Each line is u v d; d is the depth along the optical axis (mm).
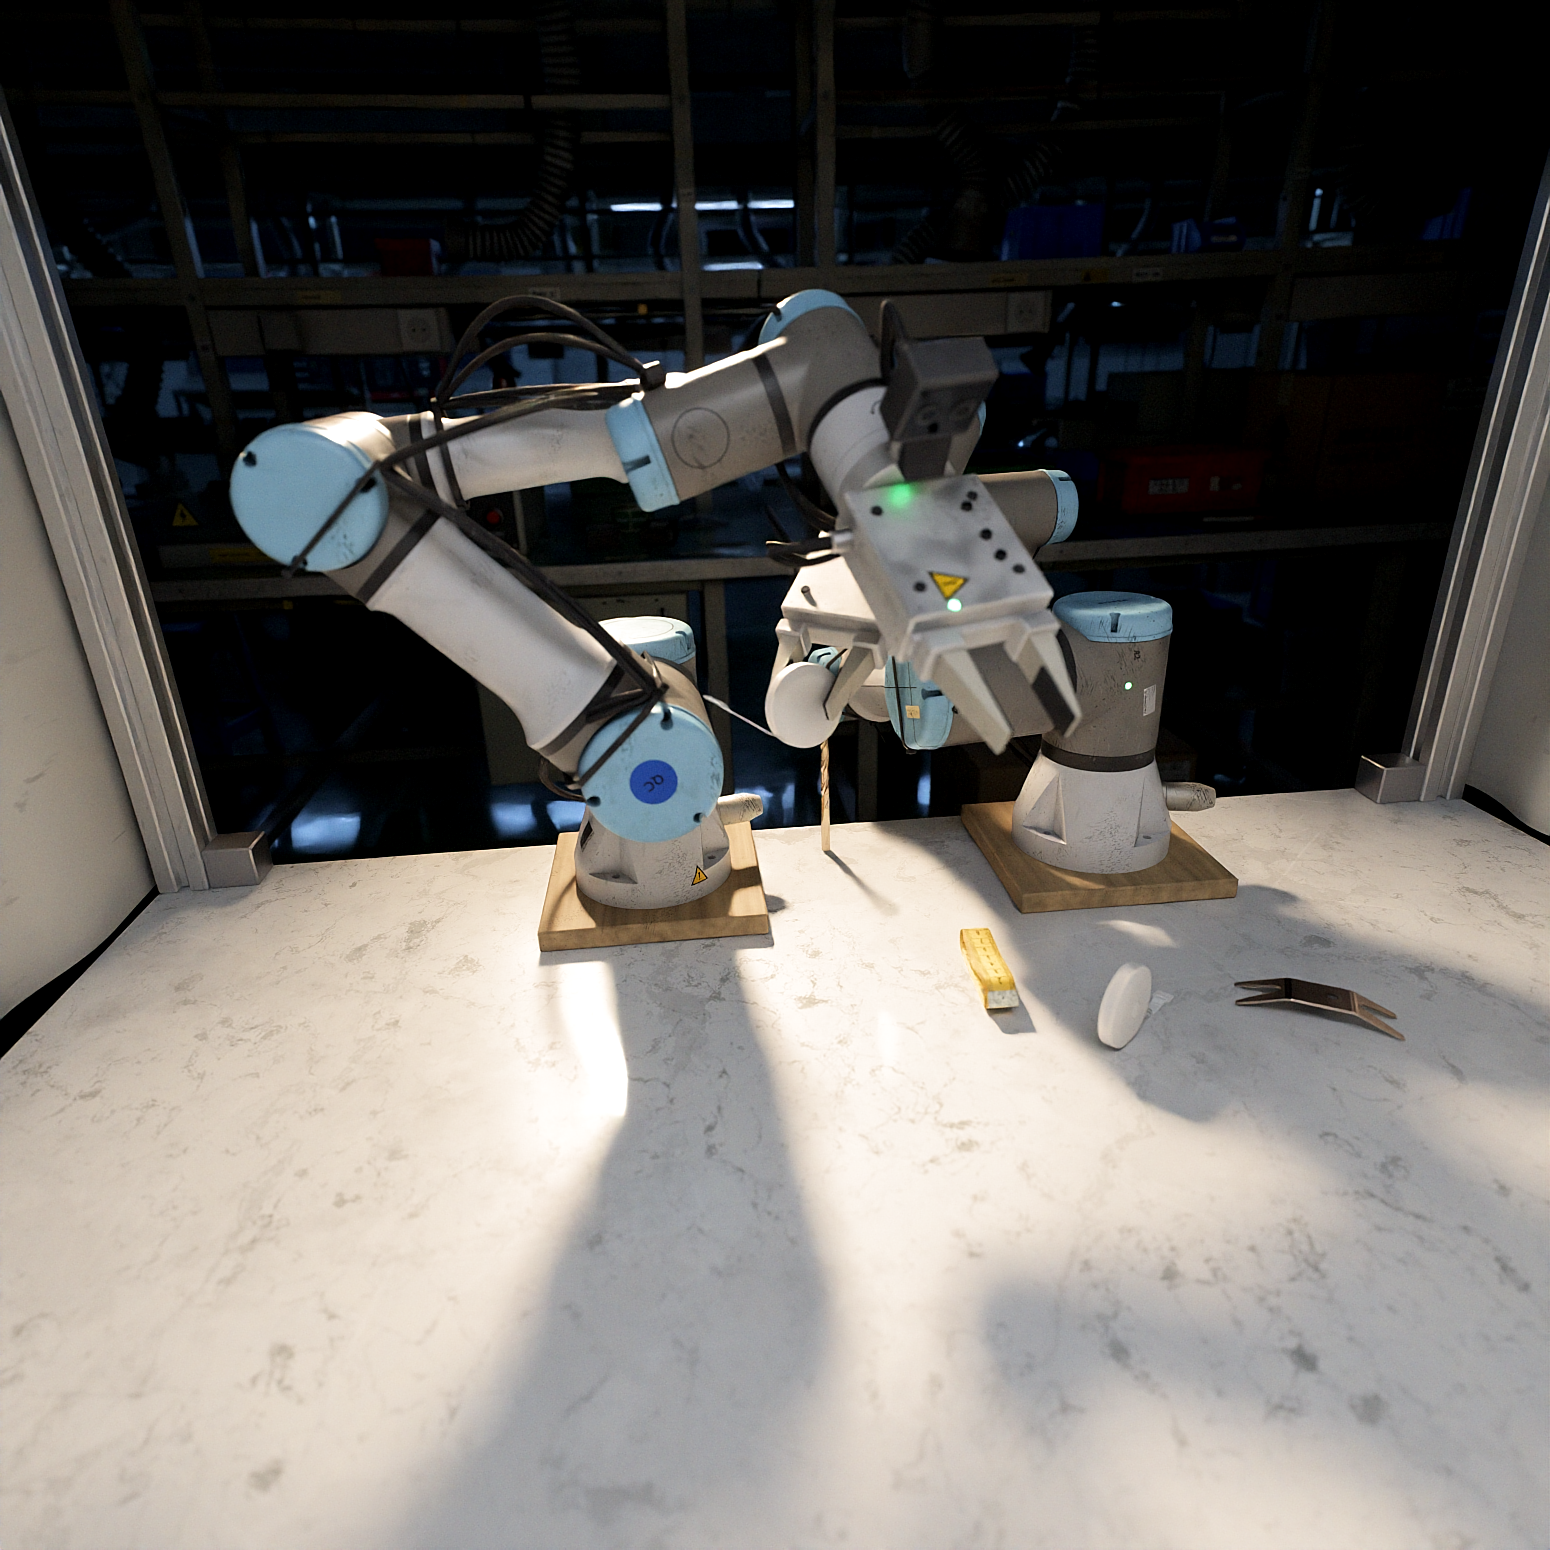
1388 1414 425
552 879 831
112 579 769
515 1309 479
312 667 3736
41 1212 548
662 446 562
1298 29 7714
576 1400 437
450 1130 590
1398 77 2227
